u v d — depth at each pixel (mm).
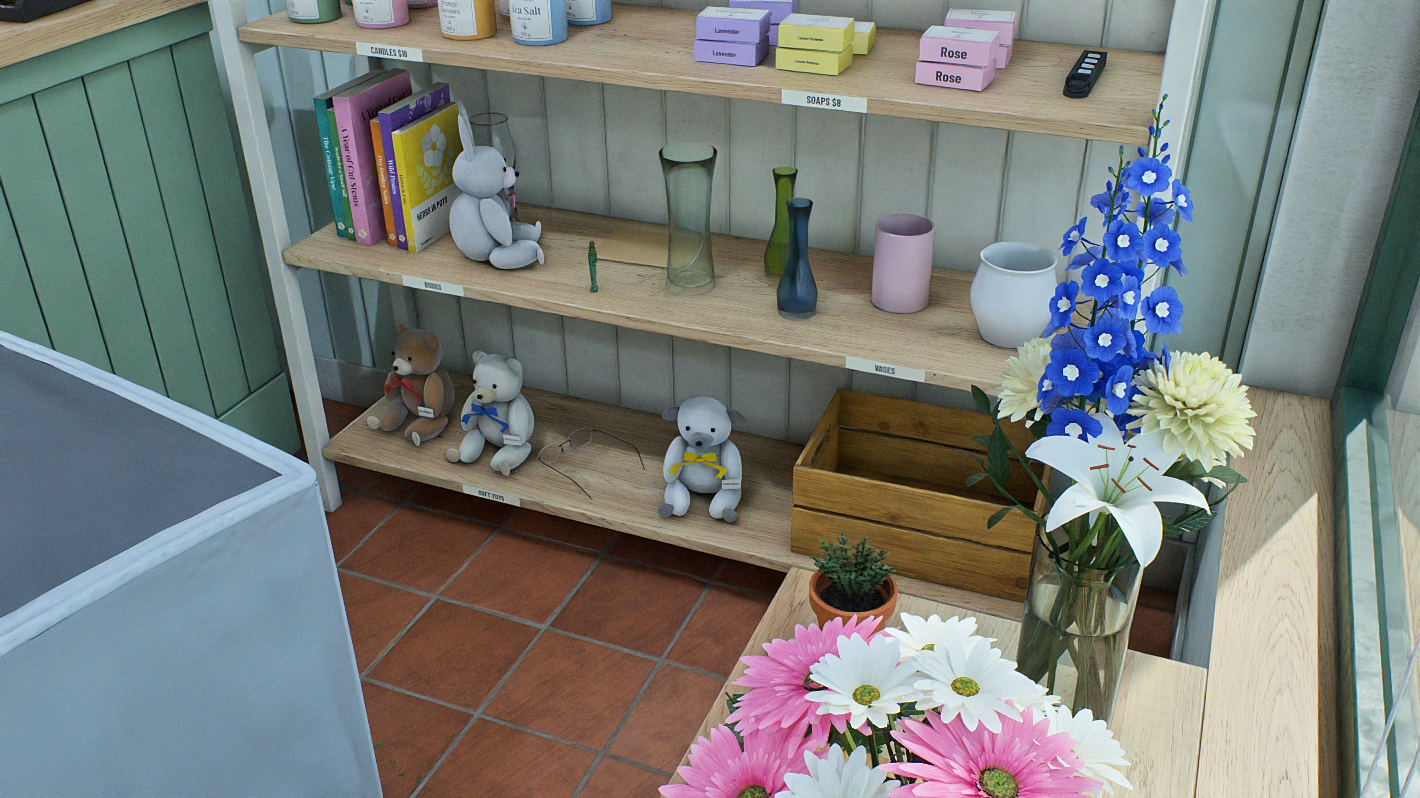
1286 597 1367
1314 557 1426
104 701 687
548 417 2303
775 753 638
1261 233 1754
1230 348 1850
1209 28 1654
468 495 2335
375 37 1785
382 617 2043
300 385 2157
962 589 1869
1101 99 1504
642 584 2108
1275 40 1630
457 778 1748
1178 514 2013
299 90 2290
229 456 805
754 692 674
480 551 2191
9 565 671
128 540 712
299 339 2112
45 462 742
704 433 1972
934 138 1852
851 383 2117
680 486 2036
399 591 2100
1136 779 1150
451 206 2080
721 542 1974
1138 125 1421
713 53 1645
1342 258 1631
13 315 1776
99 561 693
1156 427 982
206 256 2103
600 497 2083
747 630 2005
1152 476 965
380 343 2519
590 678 1915
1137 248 893
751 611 2045
